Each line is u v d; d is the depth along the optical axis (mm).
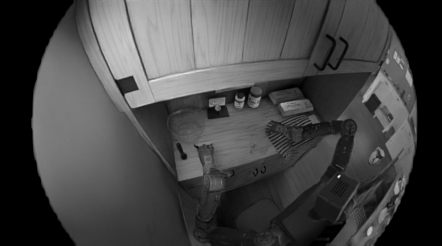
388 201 734
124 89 285
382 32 331
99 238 123
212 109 1100
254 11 247
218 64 327
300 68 401
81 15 129
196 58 299
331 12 261
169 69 298
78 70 172
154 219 358
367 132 2159
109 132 266
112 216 186
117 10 164
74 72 161
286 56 361
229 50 306
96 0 127
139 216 282
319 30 311
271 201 1336
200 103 1073
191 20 237
